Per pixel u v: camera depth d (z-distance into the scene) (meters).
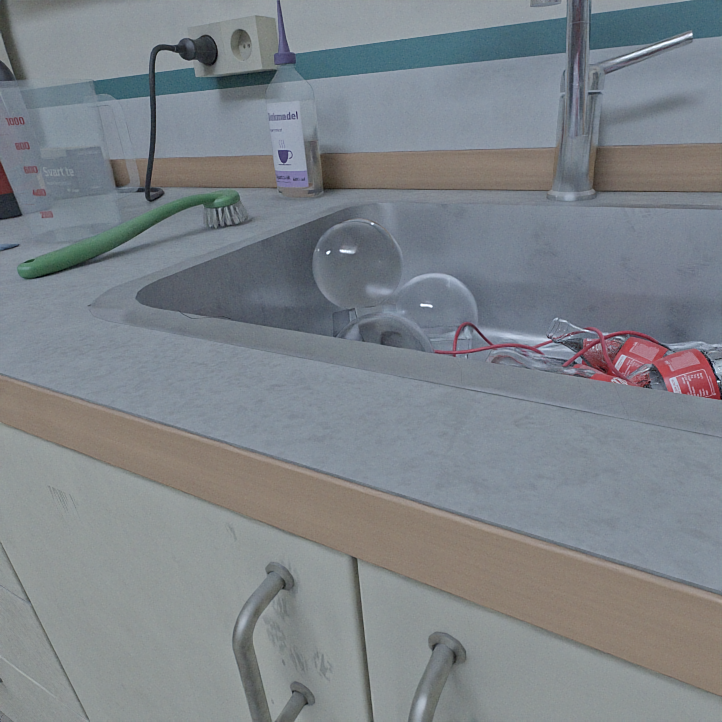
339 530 0.193
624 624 0.148
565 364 0.461
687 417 0.198
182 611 0.360
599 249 0.558
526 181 0.667
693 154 0.573
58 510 0.392
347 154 0.771
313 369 0.261
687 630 0.139
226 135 0.883
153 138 0.745
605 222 0.546
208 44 0.763
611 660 0.193
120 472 0.319
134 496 0.323
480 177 0.692
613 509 0.161
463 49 0.657
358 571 0.246
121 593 0.400
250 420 0.222
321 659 0.295
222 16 0.797
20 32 1.016
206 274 0.459
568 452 0.188
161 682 0.441
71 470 0.351
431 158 0.713
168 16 0.842
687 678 0.146
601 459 0.183
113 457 0.255
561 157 0.583
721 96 0.557
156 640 0.406
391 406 0.224
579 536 0.152
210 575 0.318
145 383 0.260
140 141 0.982
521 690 0.224
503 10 0.620
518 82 0.643
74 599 0.460
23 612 0.560
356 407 0.225
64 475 0.360
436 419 0.213
